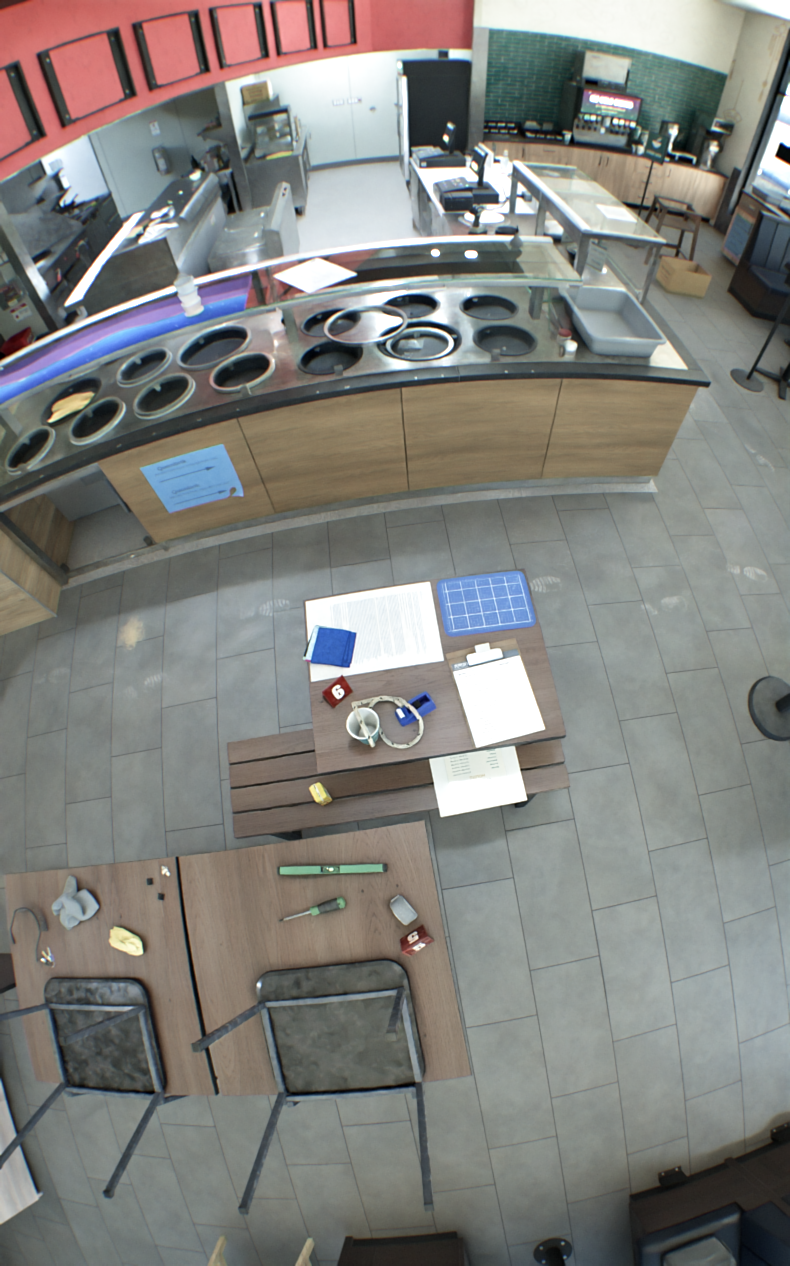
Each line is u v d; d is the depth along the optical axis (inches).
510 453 94.05
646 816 90.04
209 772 90.53
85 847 86.34
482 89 97.95
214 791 89.71
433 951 55.79
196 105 109.51
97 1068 49.35
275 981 53.53
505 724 63.81
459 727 63.78
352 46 67.29
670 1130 75.71
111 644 96.65
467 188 90.87
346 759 62.58
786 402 121.64
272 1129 43.85
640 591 101.07
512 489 106.77
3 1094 69.33
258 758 73.29
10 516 79.24
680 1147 74.71
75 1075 48.79
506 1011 81.66
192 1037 52.38
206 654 96.15
